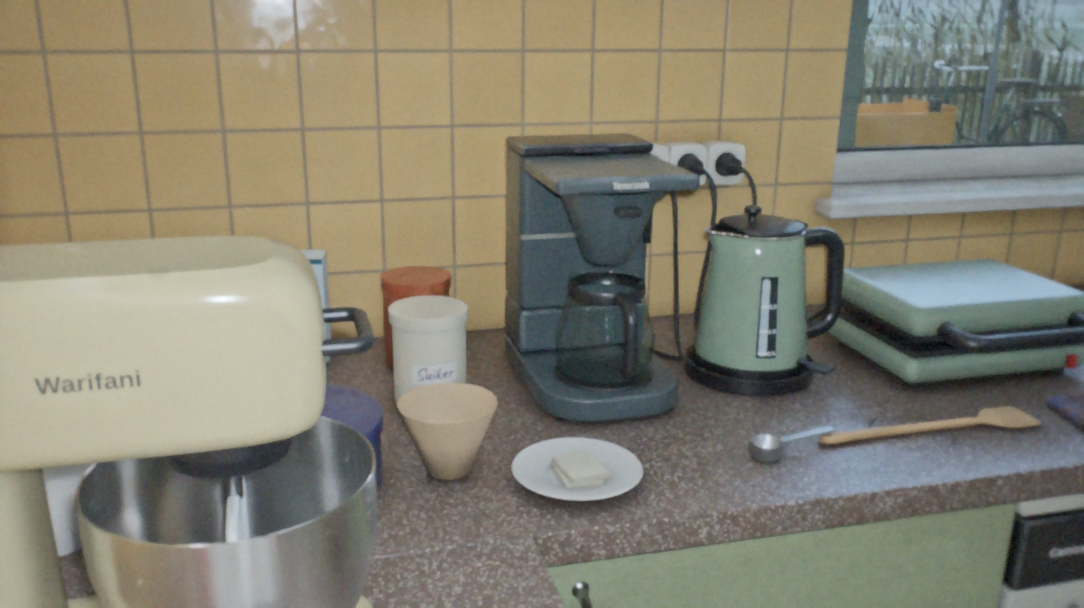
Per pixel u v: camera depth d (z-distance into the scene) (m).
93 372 0.569
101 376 0.571
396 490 1.036
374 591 0.860
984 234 1.726
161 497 0.746
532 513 0.993
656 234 1.561
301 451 0.774
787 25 1.510
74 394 0.570
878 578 1.138
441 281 1.334
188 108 1.324
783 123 1.559
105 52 1.277
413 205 1.445
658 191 1.140
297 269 0.615
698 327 1.350
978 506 1.091
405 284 1.318
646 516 0.990
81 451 0.583
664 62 1.477
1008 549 1.185
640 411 1.204
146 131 1.319
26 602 0.622
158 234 1.364
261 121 1.353
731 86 1.517
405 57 1.377
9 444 0.570
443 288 1.339
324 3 1.328
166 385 0.582
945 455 1.130
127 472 0.716
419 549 0.926
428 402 1.093
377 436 1.008
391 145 1.410
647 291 1.588
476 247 1.490
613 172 1.145
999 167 1.820
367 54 1.363
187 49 1.301
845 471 1.089
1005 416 1.219
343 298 1.461
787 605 1.115
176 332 0.575
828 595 1.126
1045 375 1.376
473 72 1.408
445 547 0.930
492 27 1.396
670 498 1.026
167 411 0.588
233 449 0.624
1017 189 1.711
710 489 1.046
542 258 1.296
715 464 1.102
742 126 1.543
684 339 1.504
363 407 1.046
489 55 1.407
